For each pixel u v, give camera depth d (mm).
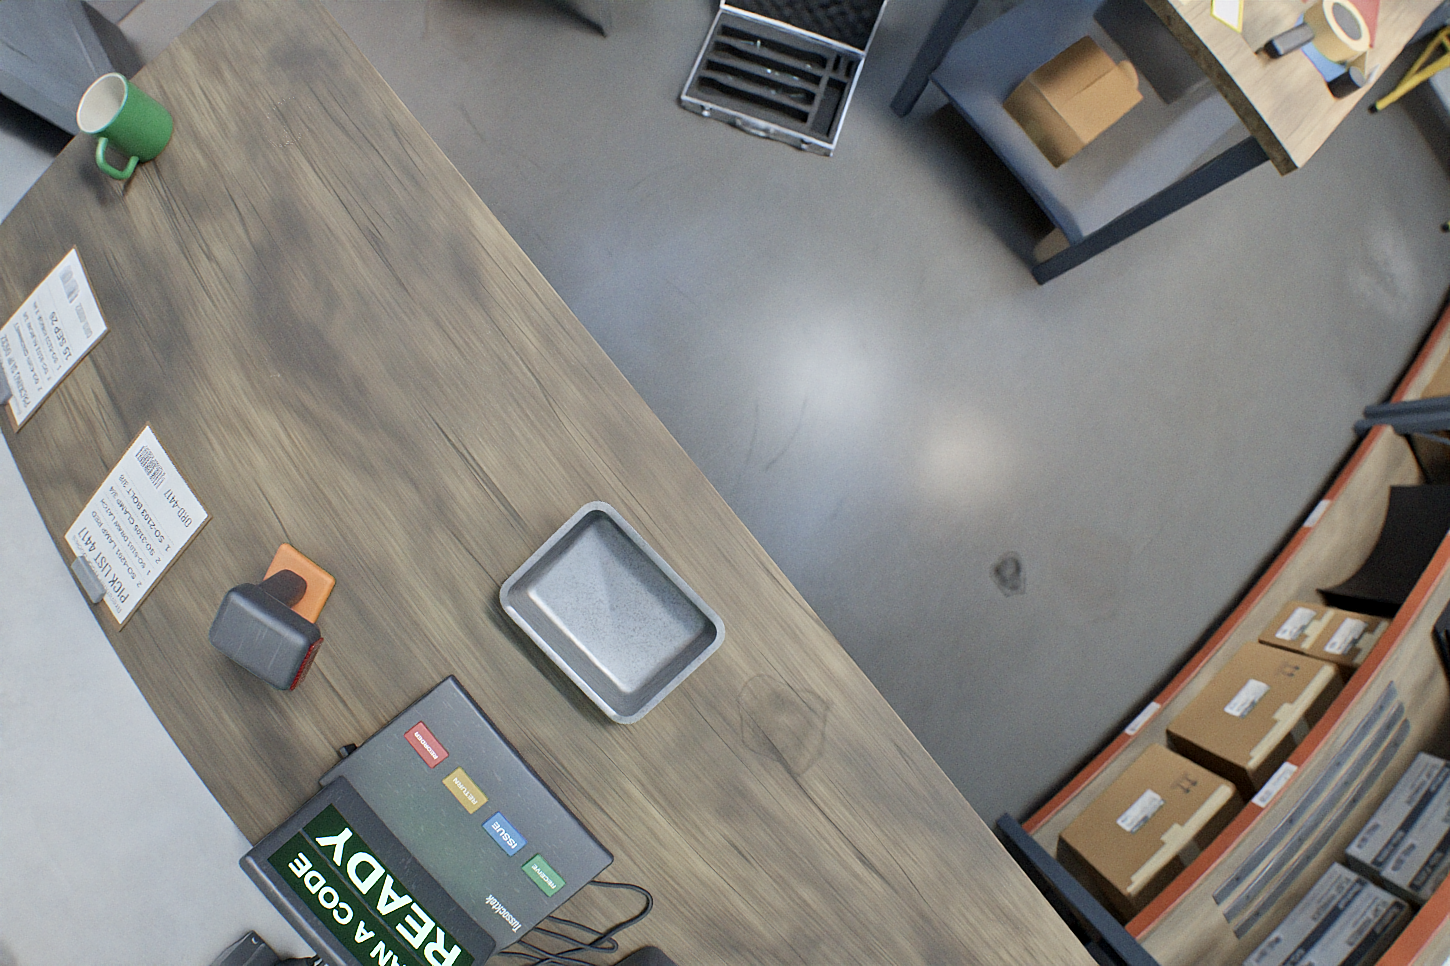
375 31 1619
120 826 515
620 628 663
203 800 639
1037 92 1282
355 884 515
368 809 587
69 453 661
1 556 572
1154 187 1409
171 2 1618
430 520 666
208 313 669
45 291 662
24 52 918
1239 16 761
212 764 652
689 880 656
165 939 470
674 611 664
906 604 1587
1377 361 1633
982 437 1603
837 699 665
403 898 544
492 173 1608
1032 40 1417
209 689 655
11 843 396
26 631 552
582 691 662
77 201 671
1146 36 1318
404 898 545
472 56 1619
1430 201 1661
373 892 524
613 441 671
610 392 672
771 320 1605
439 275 674
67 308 662
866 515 1593
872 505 1594
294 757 654
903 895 658
